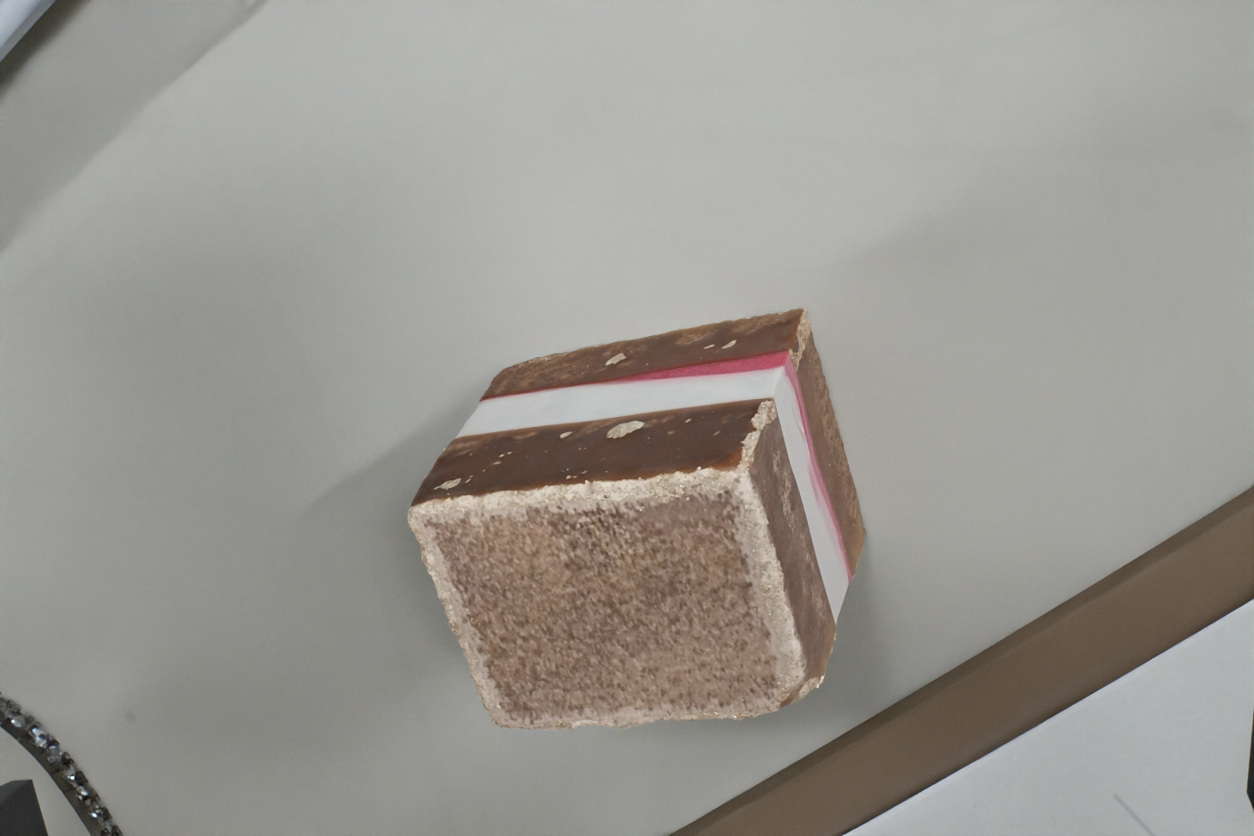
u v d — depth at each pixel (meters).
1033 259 0.157
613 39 0.156
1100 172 0.152
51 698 0.213
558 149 0.163
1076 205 0.154
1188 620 0.167
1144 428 0.163
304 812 0.212
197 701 0.207
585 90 0.159
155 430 0.189
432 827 0.208
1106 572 0.171
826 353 0.166
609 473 0.147
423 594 0.191
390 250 0.172
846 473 0.170
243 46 0.165
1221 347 0.157
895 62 0.152
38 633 0.208
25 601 0.206
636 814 0.199
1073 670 0.173
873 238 0.160
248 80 0.166
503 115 0.162
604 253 0.167
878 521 0.174
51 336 0.186
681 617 0.151
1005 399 0.164
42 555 0.202
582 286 0.169
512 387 0.168
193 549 0.196
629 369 0.164
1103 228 0.154
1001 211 0.156
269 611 0.198
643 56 0.157
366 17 0.161
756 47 0.154
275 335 0.180
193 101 0.169
